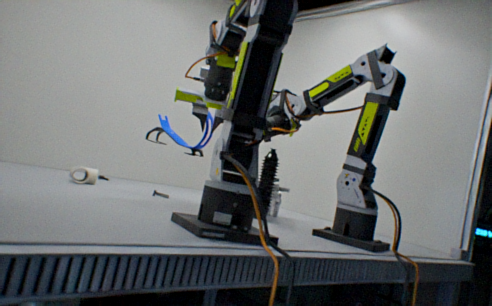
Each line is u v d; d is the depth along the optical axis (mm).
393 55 1048
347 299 2721
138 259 486
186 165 1784
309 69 1783
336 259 746
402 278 916
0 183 826
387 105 983
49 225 529
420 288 3049
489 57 1299
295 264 679
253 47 755
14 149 1357
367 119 996
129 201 922
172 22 1675
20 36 1339
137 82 1601
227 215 689
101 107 1520
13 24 1325
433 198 1329
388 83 985
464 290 2451
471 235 1229
